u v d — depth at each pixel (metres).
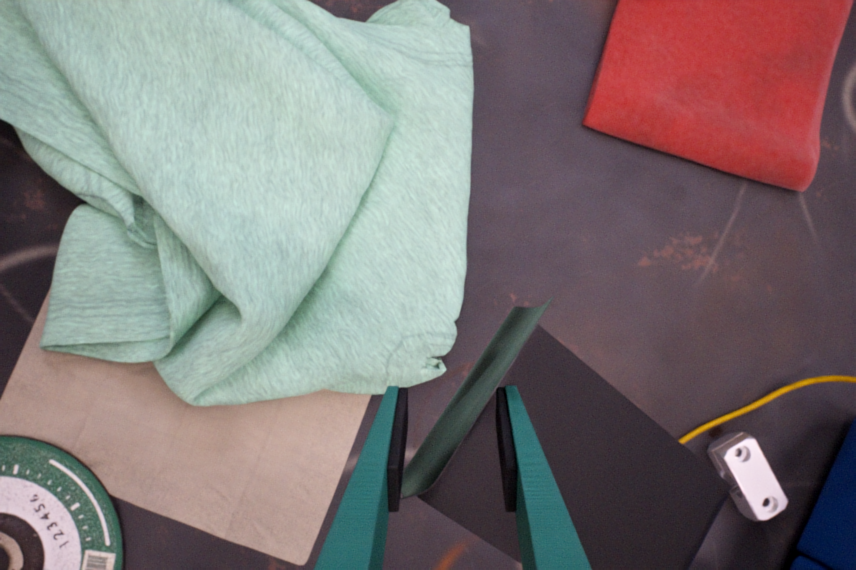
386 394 0.159
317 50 0.441
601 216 0.496
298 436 0.463
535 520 0.114
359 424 0.468
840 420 0.502
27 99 0.436
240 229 0.412
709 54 0.506
